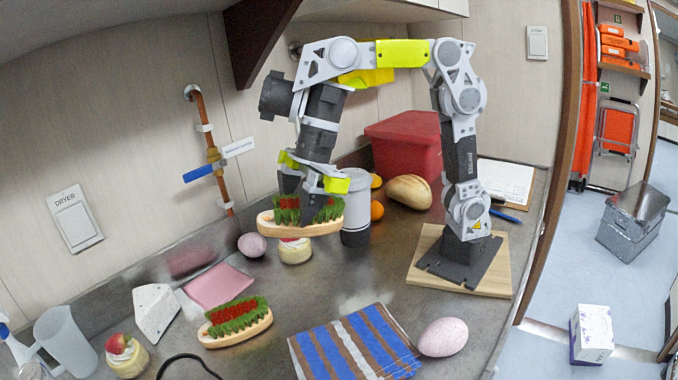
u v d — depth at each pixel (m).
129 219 0.508
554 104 0.829
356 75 0.800
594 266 1.416
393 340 0.405
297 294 0.544
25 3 0.142
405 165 0.893
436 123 0.920
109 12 0.320
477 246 0.492
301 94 0.378
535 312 1.283
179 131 0.555
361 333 0.426
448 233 0.527
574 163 2.098
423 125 0.913
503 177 0.853
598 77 1.722
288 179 0.468
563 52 0.731
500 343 0.357
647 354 0.653
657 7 0.894
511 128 0.981
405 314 0.464
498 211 0.695
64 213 0.390
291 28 0.698
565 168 0.869
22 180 0.334
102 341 0.436
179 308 0.521
